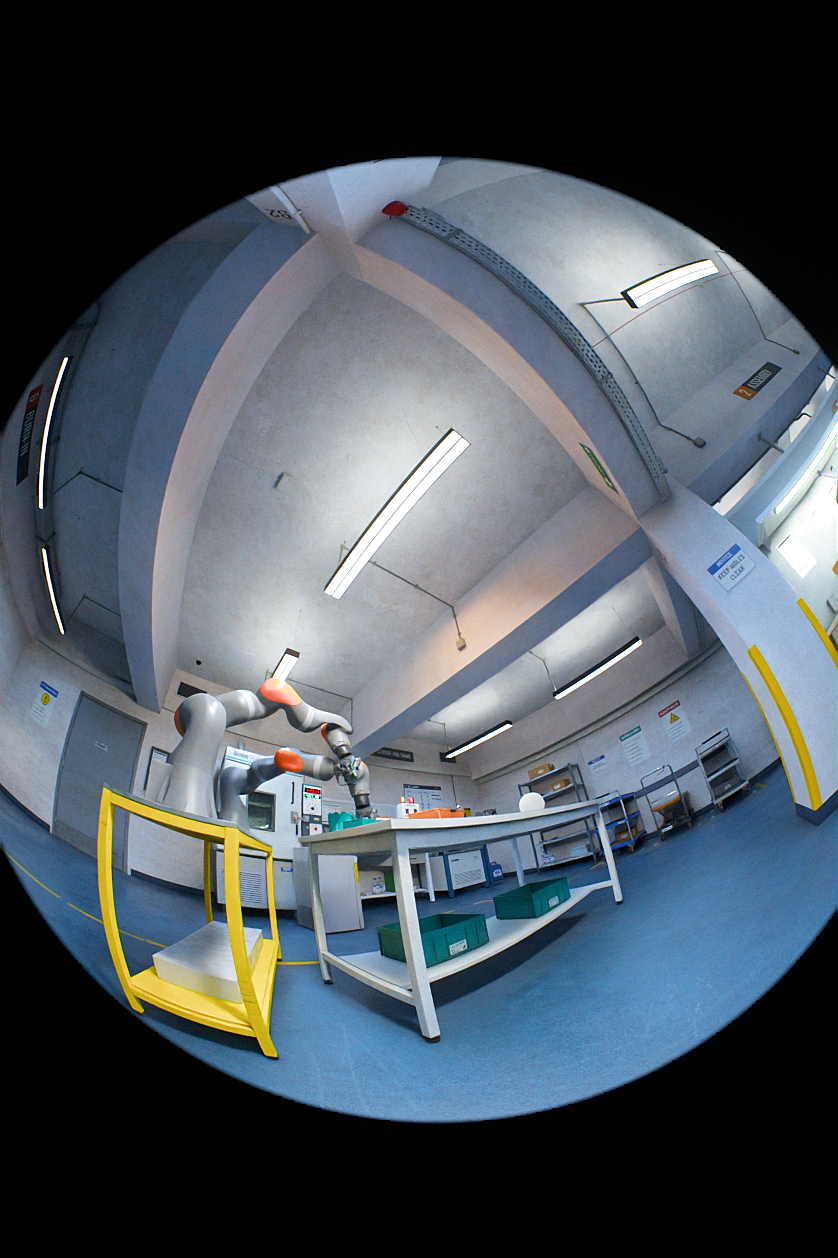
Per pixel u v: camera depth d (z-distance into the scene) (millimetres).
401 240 428
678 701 3794
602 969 528
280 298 669
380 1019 418
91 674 2183
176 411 821
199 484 1620
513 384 1540
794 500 788
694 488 1547
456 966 666
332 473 2045
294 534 2381
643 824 3383
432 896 3293
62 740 1412
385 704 3675
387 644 3663
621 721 4496
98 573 1926
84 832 1100
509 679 4691
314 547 2522
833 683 484
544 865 3998
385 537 1855
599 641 4287
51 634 1686
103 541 1707
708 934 350
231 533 2213
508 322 849
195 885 1919
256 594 2778
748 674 1150
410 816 1020
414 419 1823
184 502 1513
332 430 1782
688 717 3568
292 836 2485
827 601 616
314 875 1092
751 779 2318
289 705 1238
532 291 660
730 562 1173
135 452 861
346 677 4064
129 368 664
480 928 930
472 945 843
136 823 1826
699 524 1387
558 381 1098
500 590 2818
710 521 1319
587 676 3659
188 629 2920
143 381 856
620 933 794
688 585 1595
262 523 2227
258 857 2160
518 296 721
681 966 276
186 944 377
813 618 657
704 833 1784
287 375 1367
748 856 696
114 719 2263
